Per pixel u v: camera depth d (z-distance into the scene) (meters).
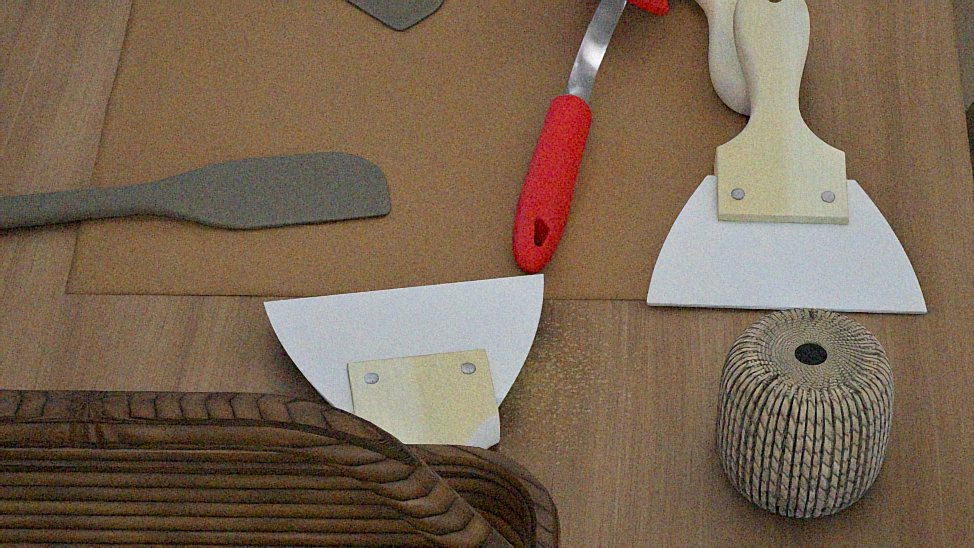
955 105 1.252
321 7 1.322
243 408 0.641
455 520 0.664
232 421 0.639
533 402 1.088
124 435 0.641
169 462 0.908
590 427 1.076
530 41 1.297
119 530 0.929
